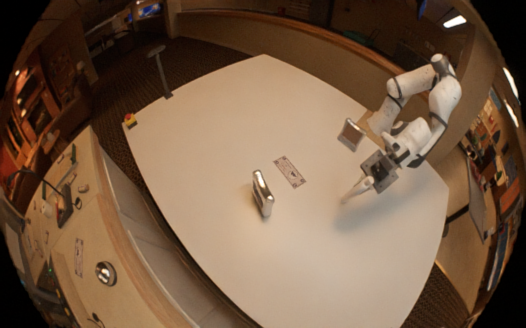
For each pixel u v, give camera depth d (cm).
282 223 64.3
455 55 211.0
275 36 240.9
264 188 56.2
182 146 82.1
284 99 104.0
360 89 202.8
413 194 70.9
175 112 95.9
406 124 43.6
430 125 136.1
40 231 27.1
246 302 47.6
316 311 45.2
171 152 80.0
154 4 968.5
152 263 56.7
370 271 52.2
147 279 39.5
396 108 72.9
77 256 30.8
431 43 281.0
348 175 76.4
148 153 79.3
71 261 28.5
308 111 98.9
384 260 54.0
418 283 43.9
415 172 78.8
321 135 89.0
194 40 382.9
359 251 57.4
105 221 41.1
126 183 100.6
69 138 187.0
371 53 155.5
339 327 40.0
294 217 65.6
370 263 54.1
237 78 116.5
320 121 94.8
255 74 120.2
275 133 88.1
